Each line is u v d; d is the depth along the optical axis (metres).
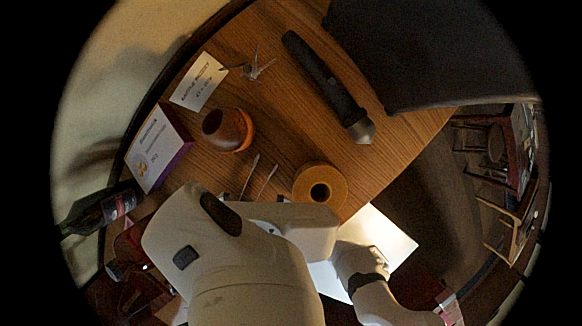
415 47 0.127
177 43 0.216
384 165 0.319
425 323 0.186
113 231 0.340
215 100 0.279
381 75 0.219
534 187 0.616
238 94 0.279
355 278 0.414
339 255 0.515
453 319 0.700
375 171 0.321
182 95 0.230
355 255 0.489
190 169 0.307
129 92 0.202
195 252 0.077
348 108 0.253
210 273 0.076
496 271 1.785
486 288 1.754
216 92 0.276
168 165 0.267
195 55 0.255
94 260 0.330
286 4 0.238
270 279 0.075
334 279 0.541
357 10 0.150
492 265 1.870
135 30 0.117
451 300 0.578
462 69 0.093
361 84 0.282
